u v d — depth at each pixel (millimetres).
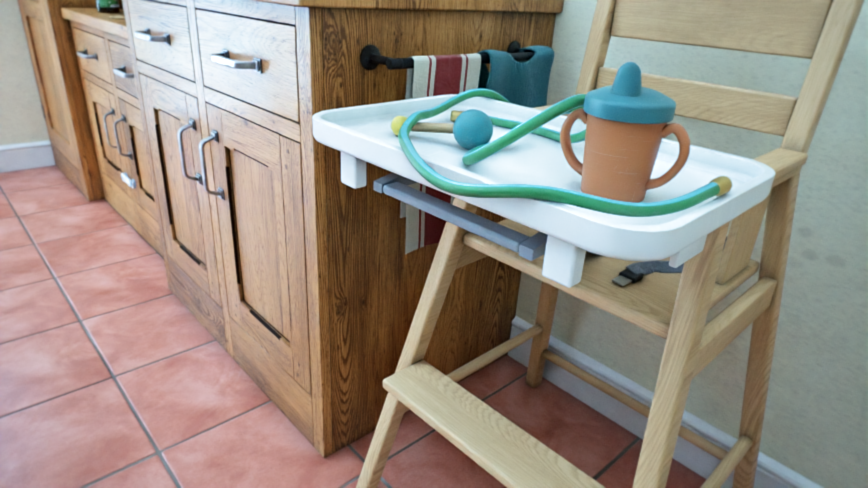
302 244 1007
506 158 621
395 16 917
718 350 739
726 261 768
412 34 953
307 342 1092
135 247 2005
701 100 861
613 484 1154
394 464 1169
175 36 1212
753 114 814
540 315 1284
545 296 1245
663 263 817
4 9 2450
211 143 1208
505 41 1113
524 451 796
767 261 849
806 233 944
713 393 1137
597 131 486
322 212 952
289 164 970
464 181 503
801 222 945
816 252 939
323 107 884
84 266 1858
